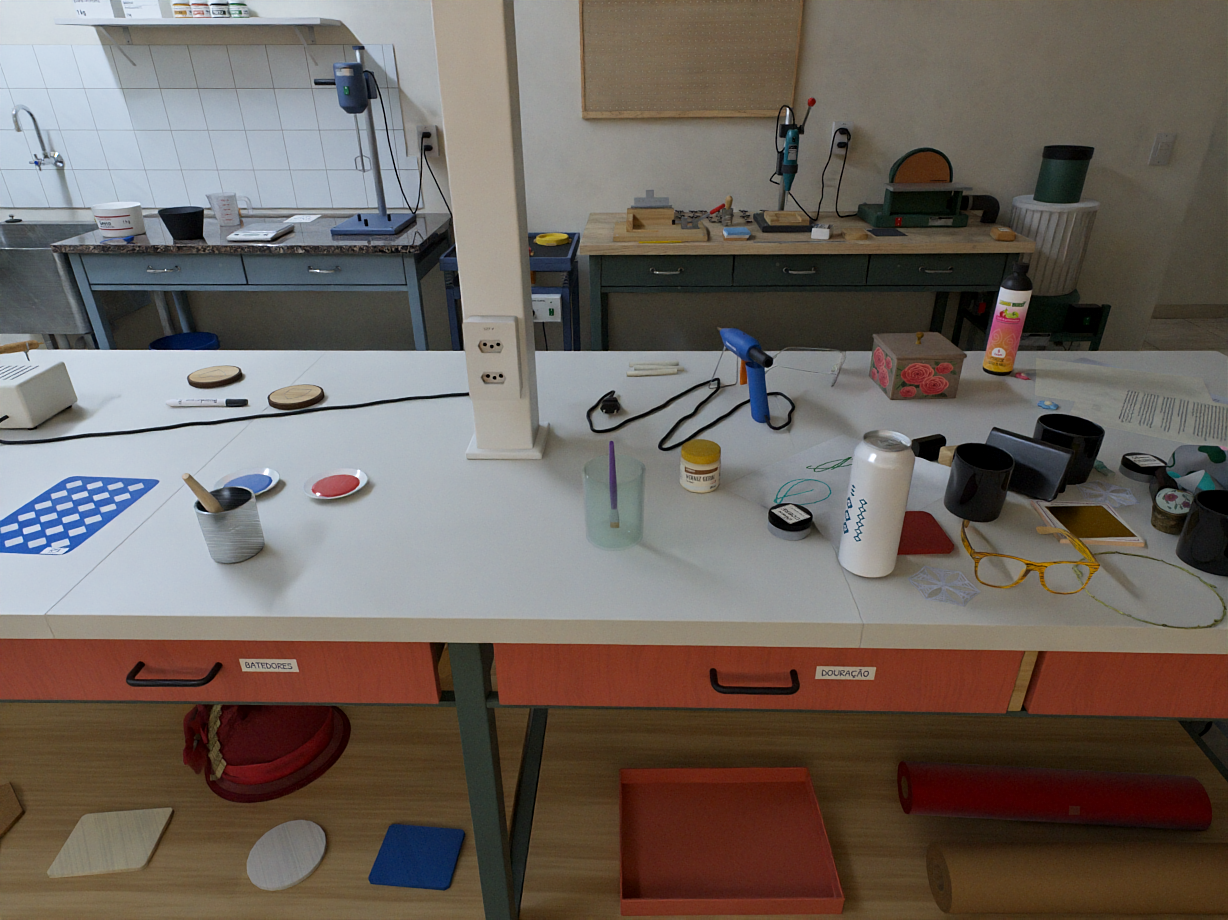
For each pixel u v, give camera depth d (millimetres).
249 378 1531
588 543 1001
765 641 872
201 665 957
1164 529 1007
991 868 1229
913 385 1392
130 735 1614
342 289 2821
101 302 2903
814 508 1072
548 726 1620
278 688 971
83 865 1347
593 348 2890
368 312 3476
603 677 947
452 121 1002
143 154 3191
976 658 915
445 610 882
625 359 1608
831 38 2929
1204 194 4412
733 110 3030
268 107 3094
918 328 3434
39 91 3095
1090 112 3020
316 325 3512
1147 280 3309
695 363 1583
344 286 2816
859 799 1456
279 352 1665
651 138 3107
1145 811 1355
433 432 1303
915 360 1371
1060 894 1217
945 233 2782
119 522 1058
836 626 859
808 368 1551
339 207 3263
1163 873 1225
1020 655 911
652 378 1511
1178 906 1221
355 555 982
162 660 955
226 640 937
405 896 1298
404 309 3464
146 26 2965
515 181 1036
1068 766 1521
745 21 2894
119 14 2863
